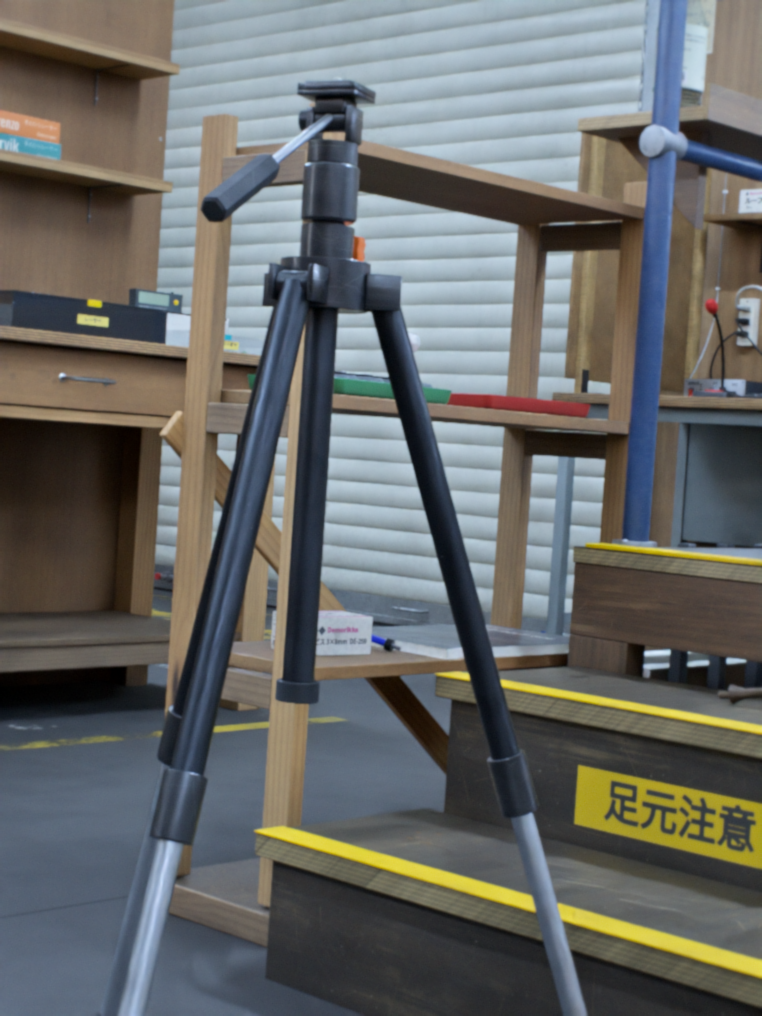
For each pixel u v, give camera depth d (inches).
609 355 182.22
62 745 124.69
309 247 52.84
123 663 137.42
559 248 97.42
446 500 53.73
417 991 67.92
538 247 98.44
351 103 53.17
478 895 65.25
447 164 82.62
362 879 69.37
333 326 53.25
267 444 50.22
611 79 202.11
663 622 84.84
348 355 229.12
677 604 84.33
